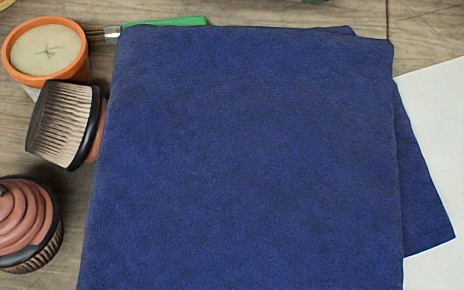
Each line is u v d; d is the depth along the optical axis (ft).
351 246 1.185
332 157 1.280
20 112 1.491
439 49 1.576
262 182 1.252
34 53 1.409
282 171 1.266
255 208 1.219
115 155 1.250
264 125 1.329
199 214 1.215
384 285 1.160
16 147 1.434
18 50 1.414
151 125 1.289
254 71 1.406
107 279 1.166
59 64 1.386
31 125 1.338
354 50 1.431
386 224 1.206
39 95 1.364
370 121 1.343
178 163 1.279
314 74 1.403
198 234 1.191
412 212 1.277
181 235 1.190
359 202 1.225
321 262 1.172
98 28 1.580
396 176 1.268
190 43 1.408
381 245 1.189
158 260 1.171
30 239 1.158
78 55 1.376
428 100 1.482
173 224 1.203
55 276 1.256
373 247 1.187
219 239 1.186
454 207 1.323
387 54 1.430
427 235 1.254
